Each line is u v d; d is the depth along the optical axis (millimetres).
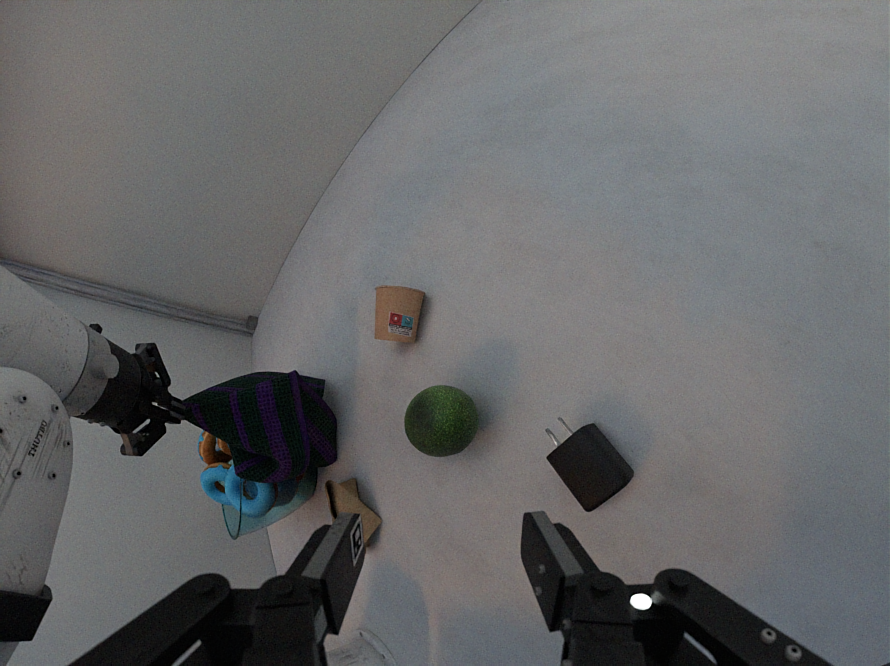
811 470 102
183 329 810
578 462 179
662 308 197
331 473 444
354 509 342
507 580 220
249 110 535
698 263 183
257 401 341
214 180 614
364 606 330
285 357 691
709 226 179
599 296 234
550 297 264
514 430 258
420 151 478
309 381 460
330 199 731
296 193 758
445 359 332
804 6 103
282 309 792
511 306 290
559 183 281
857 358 95
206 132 518
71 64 233
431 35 565
